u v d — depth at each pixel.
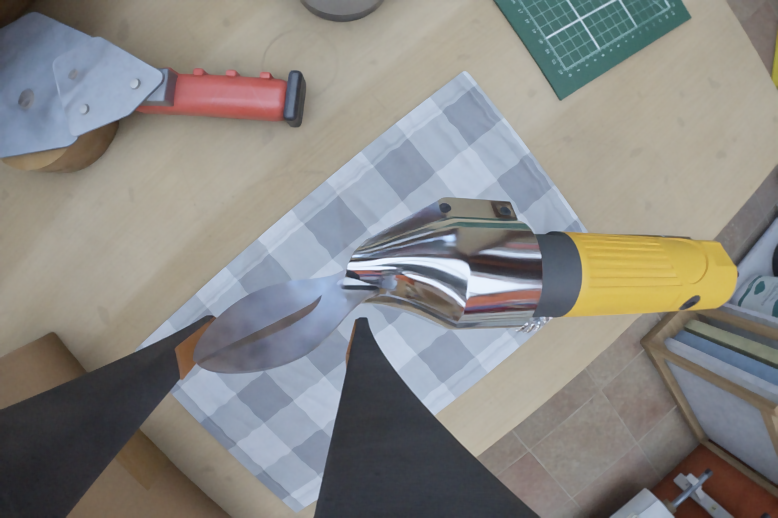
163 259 0.329
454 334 0.349
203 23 0.310
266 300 0.161
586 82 0.331
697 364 1.118
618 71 0.335
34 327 0.327
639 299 0.187
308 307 0.161
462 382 0.354
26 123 0.255
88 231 0.321
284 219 0.330
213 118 0.319
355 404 0.097
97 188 0.318
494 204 0.192
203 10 0.308
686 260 0.193
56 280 0.324
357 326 0.153
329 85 0.322
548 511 1.349
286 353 0.146
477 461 0.075
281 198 0.330
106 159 0.316
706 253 0.197
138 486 0.293
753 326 0.962
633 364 1.303
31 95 0.251
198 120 0.318
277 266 0.334
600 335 0.360
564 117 0.336
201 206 0.326
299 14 0.314
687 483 1.253
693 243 0.204
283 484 0.355
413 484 0.069
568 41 0.326
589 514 1.366
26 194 0.314
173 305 0.333
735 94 0.344
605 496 1.361
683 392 1.278
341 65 0.321
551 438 1.312
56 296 0.325
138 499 0.283
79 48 0.249
